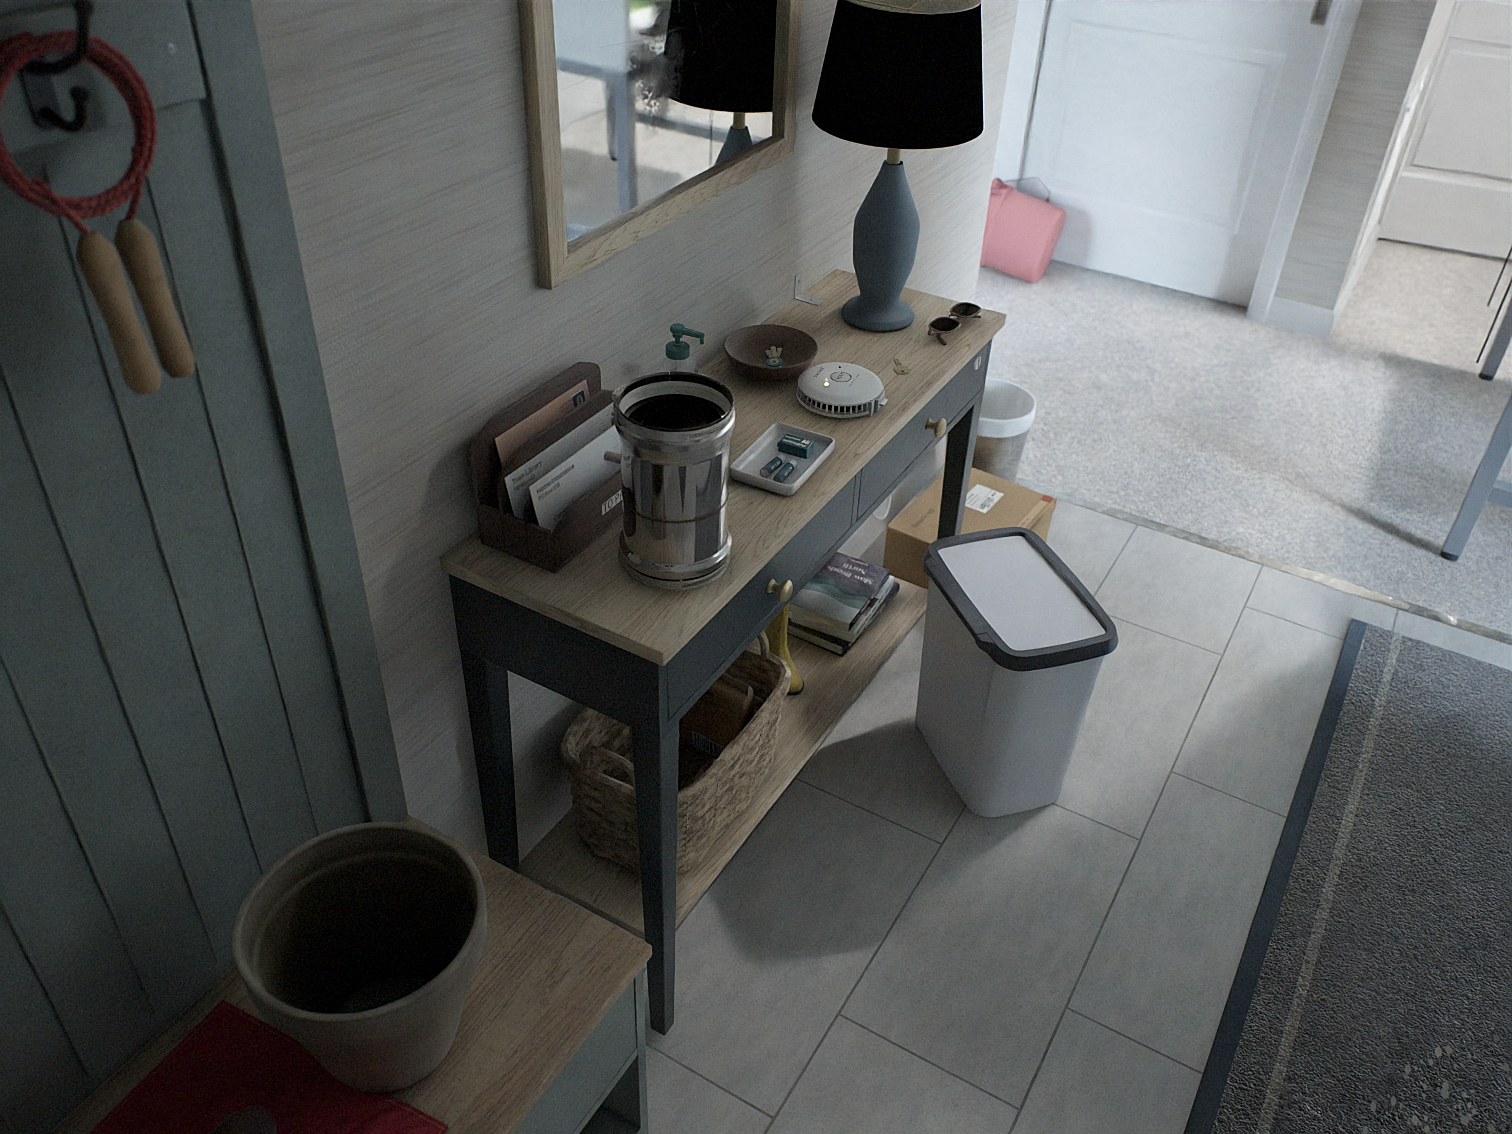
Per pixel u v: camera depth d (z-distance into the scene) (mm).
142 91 955
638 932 1871
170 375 1037
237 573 1272
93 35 914
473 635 1645
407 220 1335
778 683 2019
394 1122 1322
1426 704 2603
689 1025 1953
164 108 1014
